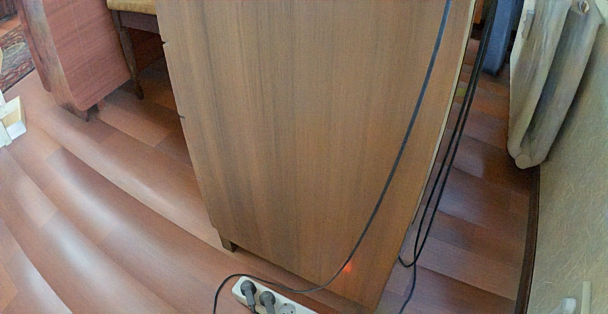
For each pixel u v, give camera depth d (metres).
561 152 0.842
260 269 0.864
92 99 1.276
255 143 0.562
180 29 0.486
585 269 0.475
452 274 0.836
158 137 1.241
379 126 0.422
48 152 1.187
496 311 0.743
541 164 1.025
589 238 0.506
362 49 0.369
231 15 0.426
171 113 1.348
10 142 1.230
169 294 0.800
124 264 0.853
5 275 0.766
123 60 1.357
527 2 1.106
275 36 0.415
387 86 0.382
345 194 0.529
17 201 0.990
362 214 0.538
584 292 0.421
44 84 1.340
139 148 1.198
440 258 0.875
